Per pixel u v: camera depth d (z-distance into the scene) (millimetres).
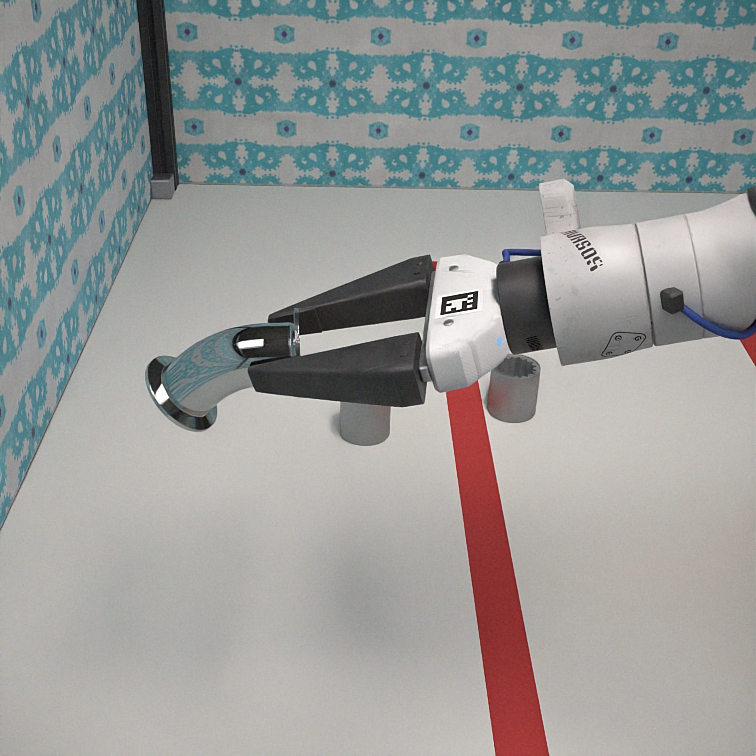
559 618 757
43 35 925
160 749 652
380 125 1427
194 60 1377
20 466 874
